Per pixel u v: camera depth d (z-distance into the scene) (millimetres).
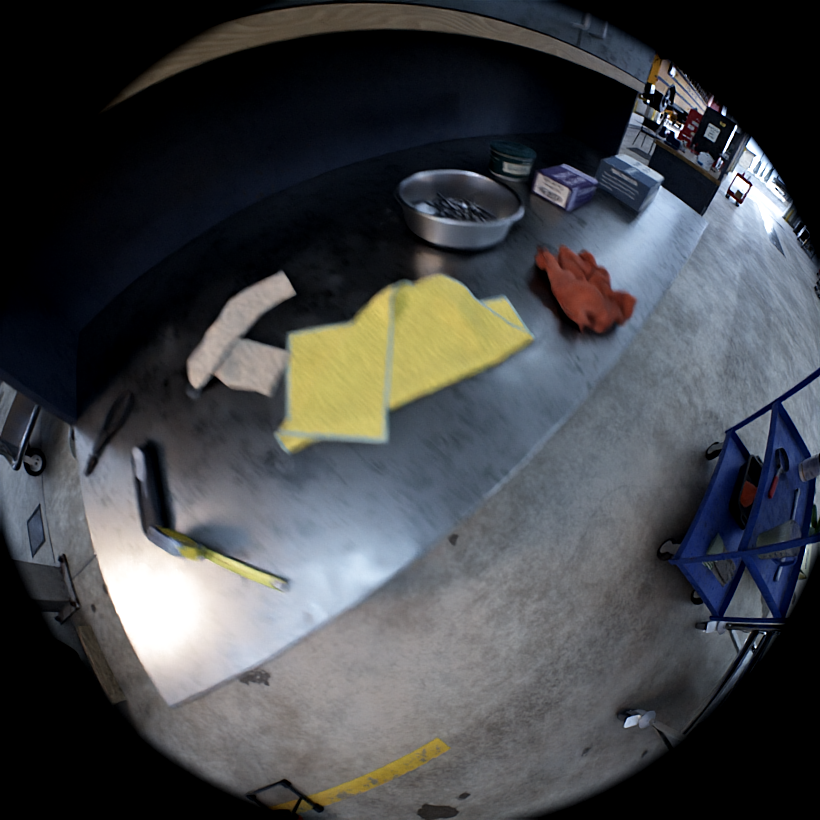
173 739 548
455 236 430
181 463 313
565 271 397
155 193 378
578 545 1051
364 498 305
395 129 621
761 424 1266
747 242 2718
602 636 873
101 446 309
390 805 524
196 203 465
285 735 681
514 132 838
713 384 1390
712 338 1565
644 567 984
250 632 236
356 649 890
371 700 794
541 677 820
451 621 944
